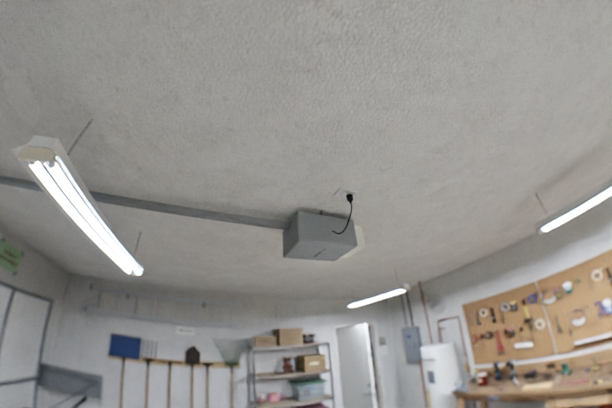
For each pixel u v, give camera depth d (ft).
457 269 10.433
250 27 1.540
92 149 2.350
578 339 4.532
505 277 7.976
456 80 1.994
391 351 12.918
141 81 1.767
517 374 5.938
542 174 3.536
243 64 1.823
